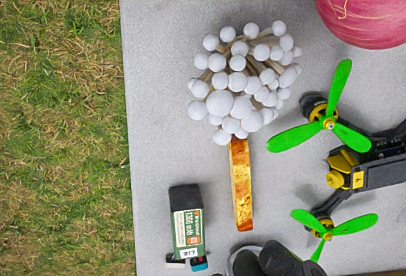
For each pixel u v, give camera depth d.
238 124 0.320
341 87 0.361
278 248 0.166
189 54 0.358
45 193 1.309
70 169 1.276
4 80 1.095
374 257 0.551
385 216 0.510
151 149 0.404
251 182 0.447
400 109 0.426
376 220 0.459
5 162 1.210
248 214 0.436
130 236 1.466
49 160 1.247
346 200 0.484
